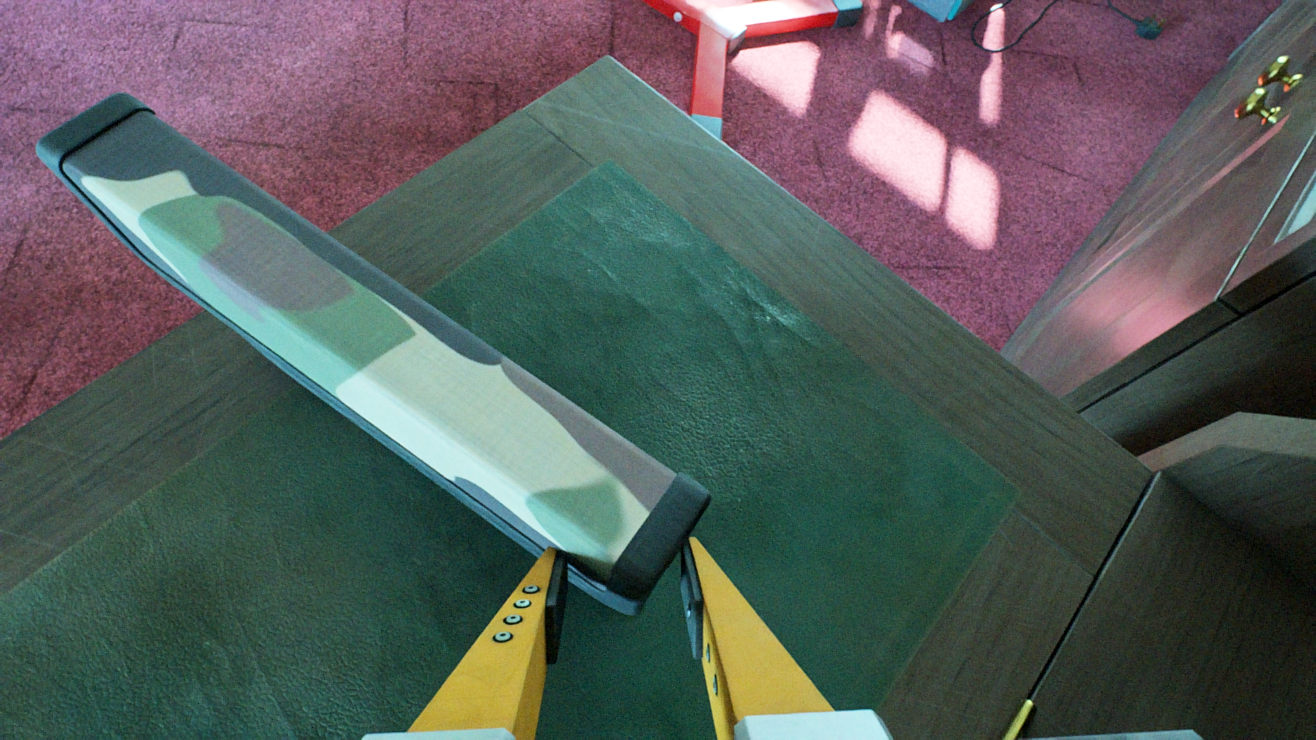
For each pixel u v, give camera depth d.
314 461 0.249
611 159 0.327
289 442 0.251
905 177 1.356
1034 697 0.245
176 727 0.210
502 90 1.323
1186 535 0.280
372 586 0.234
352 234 0.292
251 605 0.227
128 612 0.221
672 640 0.238
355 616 0.229
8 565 0.223
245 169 1.174
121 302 1.044
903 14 1.572
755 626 0.127
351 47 1.322
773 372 0.288
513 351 0.278
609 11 1.455
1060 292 1.080
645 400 0.275
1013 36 1.588
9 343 0.997
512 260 0.296
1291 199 0.482
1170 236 0.723
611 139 0.333
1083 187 1.406
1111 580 0.267
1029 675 0.248
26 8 1.264
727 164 0.335
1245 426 0.266
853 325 0.304
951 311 1.230
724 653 0.118
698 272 0.305
